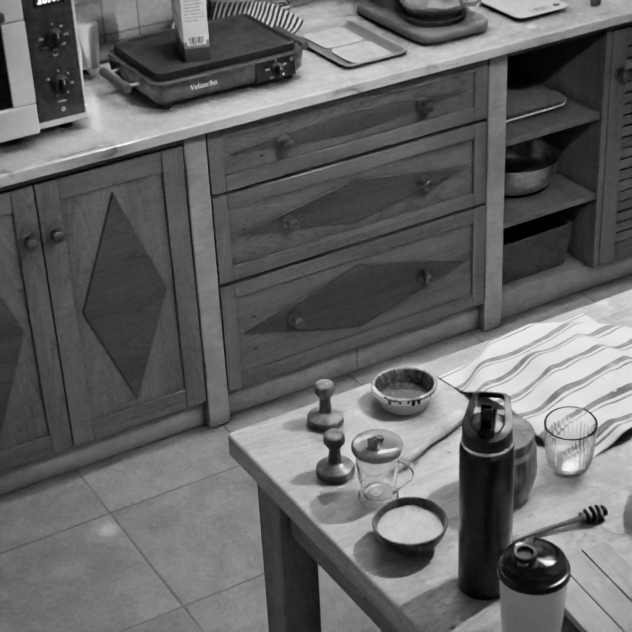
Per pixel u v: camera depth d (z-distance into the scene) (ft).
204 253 12.050
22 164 10.826
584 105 13.815
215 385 12.699
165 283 12.023
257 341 12.766
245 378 12.842
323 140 12.205
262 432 7.980
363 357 13.560
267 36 12.085
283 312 12.748
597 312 8.903
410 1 12.549
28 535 11.723
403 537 6.980
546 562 6.056
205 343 12.450
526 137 13.318
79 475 12.390
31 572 11.331
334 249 12.726
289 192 12.258
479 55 12.412
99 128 11.338
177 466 12.437
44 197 11.102
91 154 10.971
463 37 12.686
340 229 12.697
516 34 12.692
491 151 13.136
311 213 12.441
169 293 12.086
